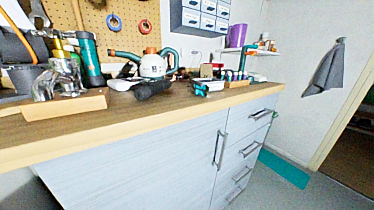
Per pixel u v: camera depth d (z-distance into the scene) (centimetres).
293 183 83.9
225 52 85.3
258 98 40.2
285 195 76.4
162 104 23.7
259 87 40.2
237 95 30.2
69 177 16.0
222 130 33.9
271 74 111.0
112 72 54.9
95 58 35.0
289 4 89.2
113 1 46.0
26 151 11.7
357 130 148.3
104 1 44.6
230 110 32.6
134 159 21.0
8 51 19.4
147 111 20.3
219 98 27.6
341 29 69.1
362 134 141.2
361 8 61.5
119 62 54.6
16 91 24.0
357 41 64.7
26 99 22.7
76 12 38.6
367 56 62.6
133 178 22.3
